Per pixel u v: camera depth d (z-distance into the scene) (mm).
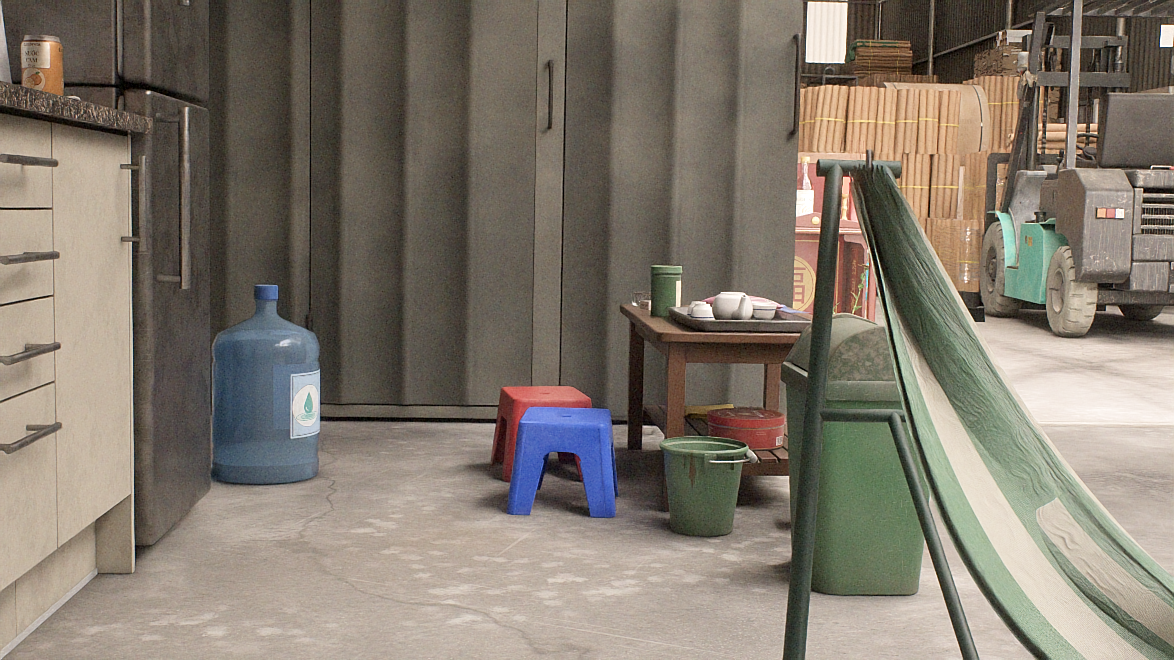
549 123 4265
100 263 2308
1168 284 7567
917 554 2491
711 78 4324
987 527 1301
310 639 2175
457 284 4340
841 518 2467
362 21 4249
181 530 2877
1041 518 1304
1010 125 14615
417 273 4330
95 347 2287
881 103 11698
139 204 2423
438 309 4344
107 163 2339
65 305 2130
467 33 4262
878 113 11712
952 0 21138
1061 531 1264
